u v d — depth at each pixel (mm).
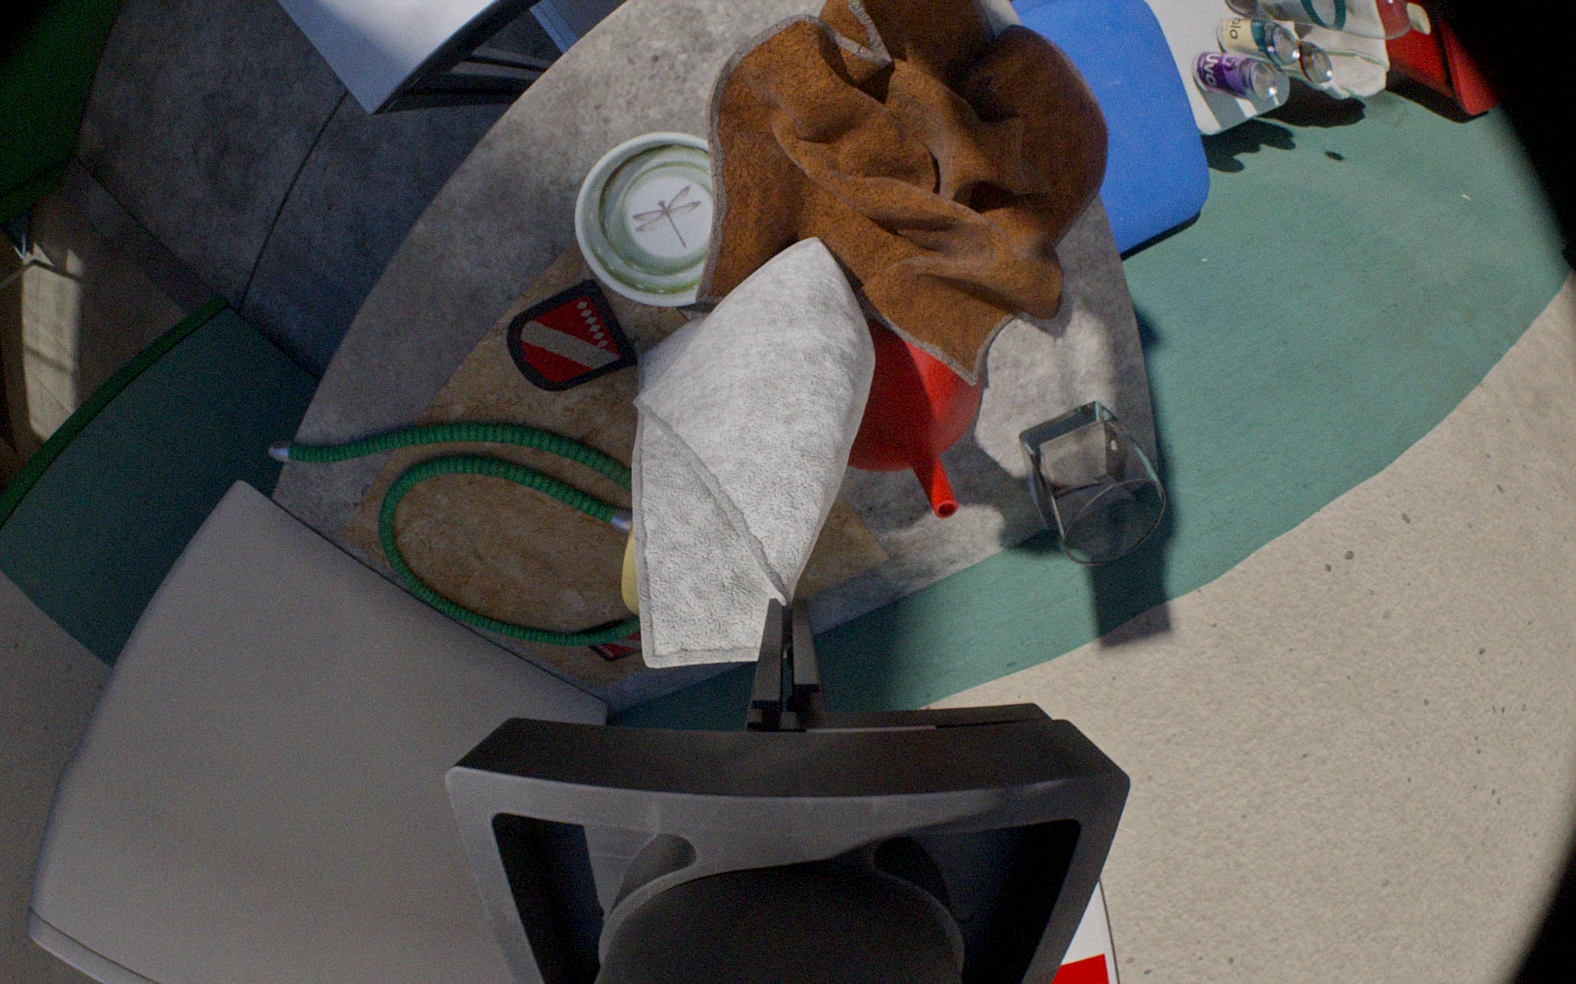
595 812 63
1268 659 239
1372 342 224
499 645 555
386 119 677
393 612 456
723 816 61
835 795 60
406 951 298
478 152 207
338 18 132
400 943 299
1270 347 322
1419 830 91
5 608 285
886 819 59
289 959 217
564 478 379
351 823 328
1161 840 237
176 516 696
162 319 854
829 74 154
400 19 146
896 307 269
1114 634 338
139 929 129
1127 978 196
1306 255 305
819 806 60
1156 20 238
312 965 229
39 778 267
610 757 70
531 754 70
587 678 603
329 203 784
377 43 154
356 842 322
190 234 711
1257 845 186
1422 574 152
